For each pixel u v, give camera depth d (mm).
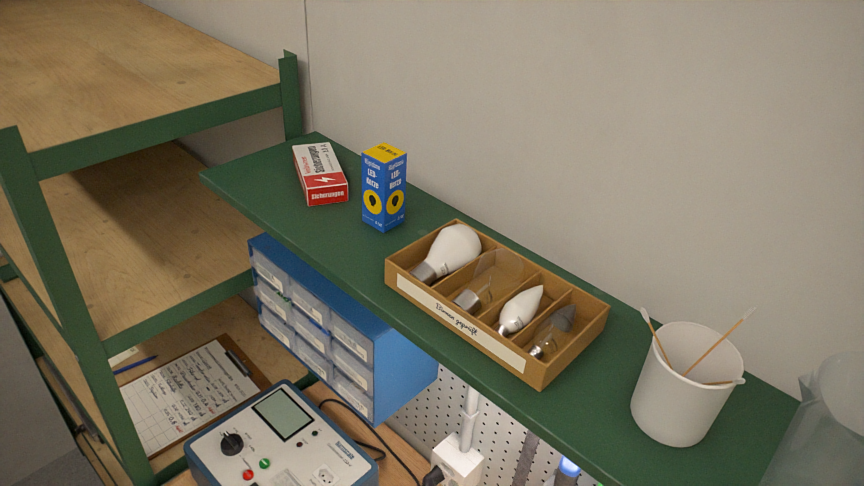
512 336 637
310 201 812
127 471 1125
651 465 522
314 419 1152
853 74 470
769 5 492
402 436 1301
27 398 1912
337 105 970
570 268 765
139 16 1192
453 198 867
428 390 1042
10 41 1032
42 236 780
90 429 1608
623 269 708
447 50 759
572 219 730
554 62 658
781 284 581
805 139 514
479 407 952
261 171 884
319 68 963
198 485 1136
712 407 503
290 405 1174
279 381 1224
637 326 668
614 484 510
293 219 789
